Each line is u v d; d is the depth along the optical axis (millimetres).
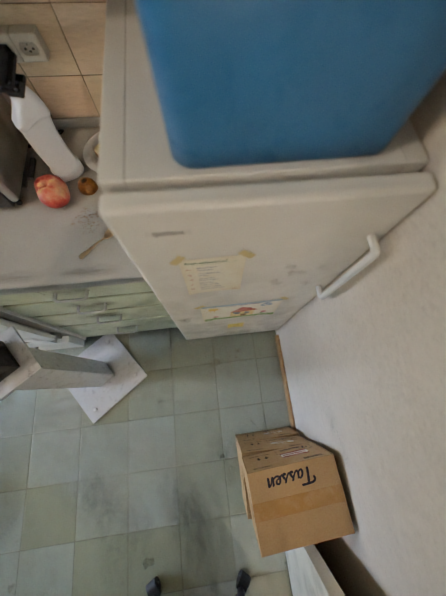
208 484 1331
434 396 479
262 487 829
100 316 1098
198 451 1377
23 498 1280
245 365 1532
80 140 877
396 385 577
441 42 281
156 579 1183
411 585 594
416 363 514
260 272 663
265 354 1558
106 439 1378
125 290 857
